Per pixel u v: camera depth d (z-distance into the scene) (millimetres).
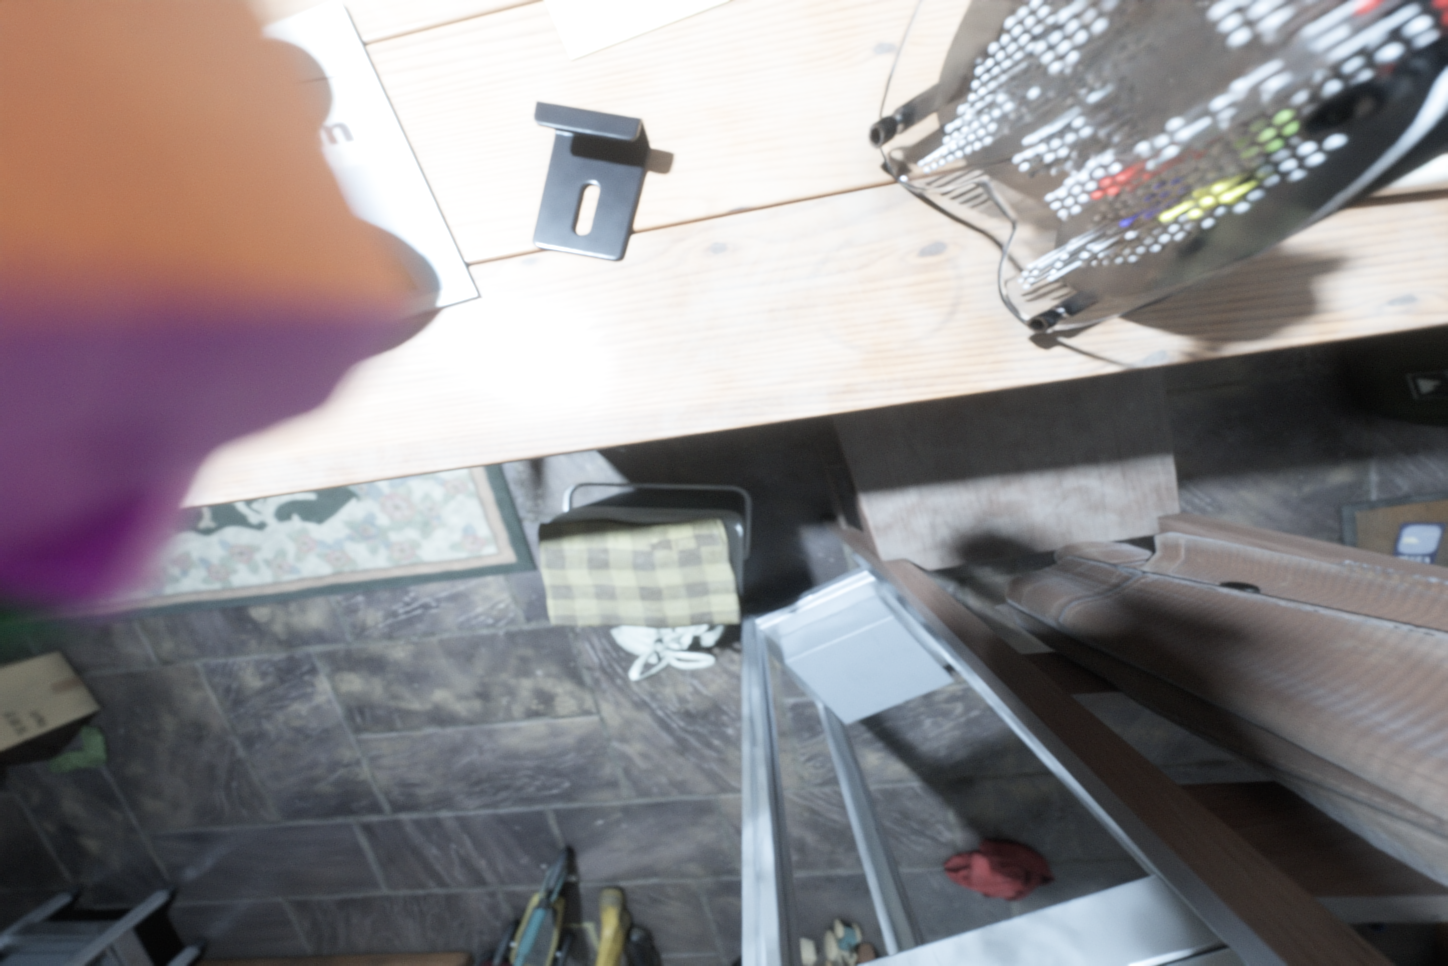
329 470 216
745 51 170
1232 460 885
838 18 165
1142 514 476
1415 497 869
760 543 985
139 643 1160
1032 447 470
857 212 178
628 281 189
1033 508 483
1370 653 192
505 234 189
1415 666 180
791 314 187
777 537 979
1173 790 192
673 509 712
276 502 1036
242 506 1044
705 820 1146
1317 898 150
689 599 587
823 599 848
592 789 1149
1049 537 487
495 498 996
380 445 212
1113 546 384
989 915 1141
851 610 825
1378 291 171
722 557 577
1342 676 189
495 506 1000
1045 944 248
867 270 182
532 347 197
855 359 189
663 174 180
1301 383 848
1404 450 858
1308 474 878
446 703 1128
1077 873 1097
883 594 834
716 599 585
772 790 458
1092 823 1066
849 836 1122
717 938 1223
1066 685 267
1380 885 152
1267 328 176
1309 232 168
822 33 167
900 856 1124
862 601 840
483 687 1112
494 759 1154
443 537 1024
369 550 1044
